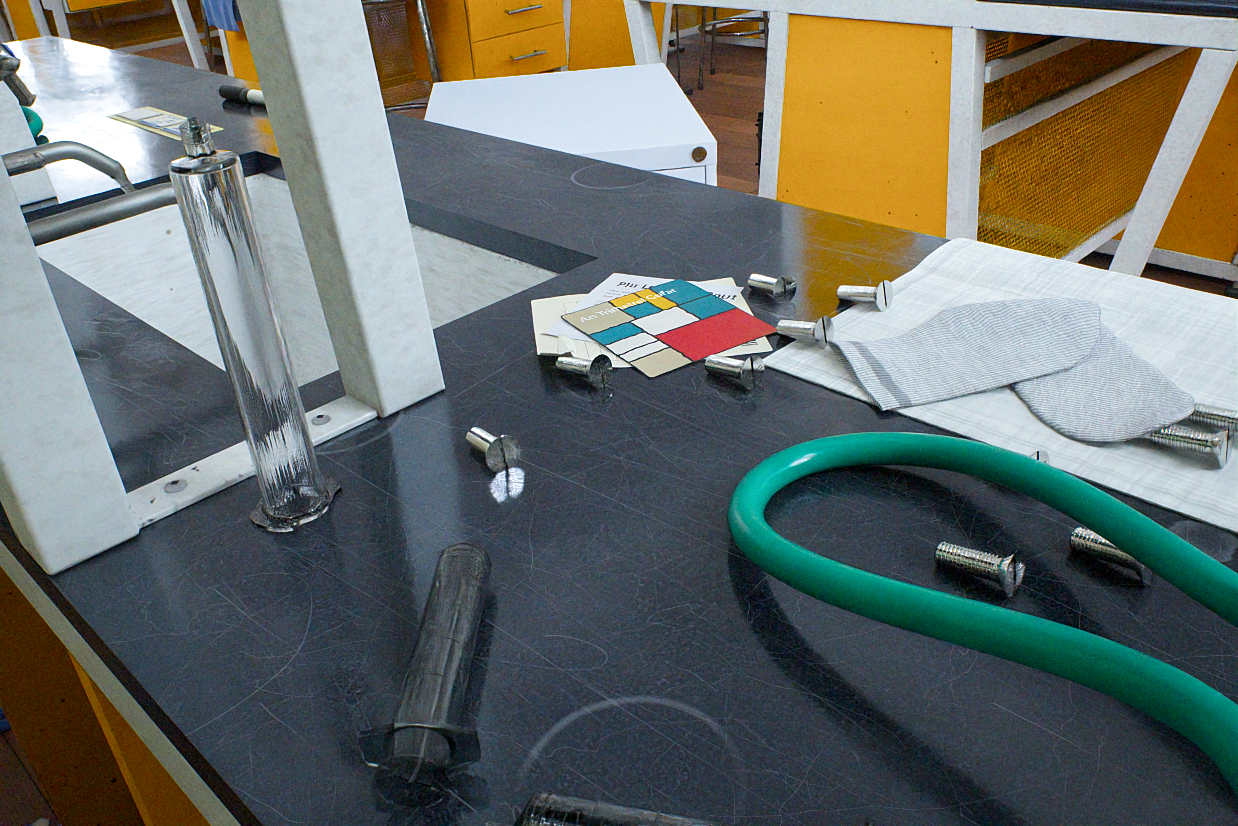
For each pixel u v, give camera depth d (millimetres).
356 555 430
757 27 5017
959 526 421
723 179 3434
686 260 688
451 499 461
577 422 513
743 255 689
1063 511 388
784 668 358
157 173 956
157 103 1220
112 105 1227
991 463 420
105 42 5132
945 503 435
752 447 482
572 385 547
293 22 427
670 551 419
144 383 581
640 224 754
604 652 370
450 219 812
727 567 407
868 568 401
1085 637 289
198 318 1011
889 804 307
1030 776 312
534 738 338
